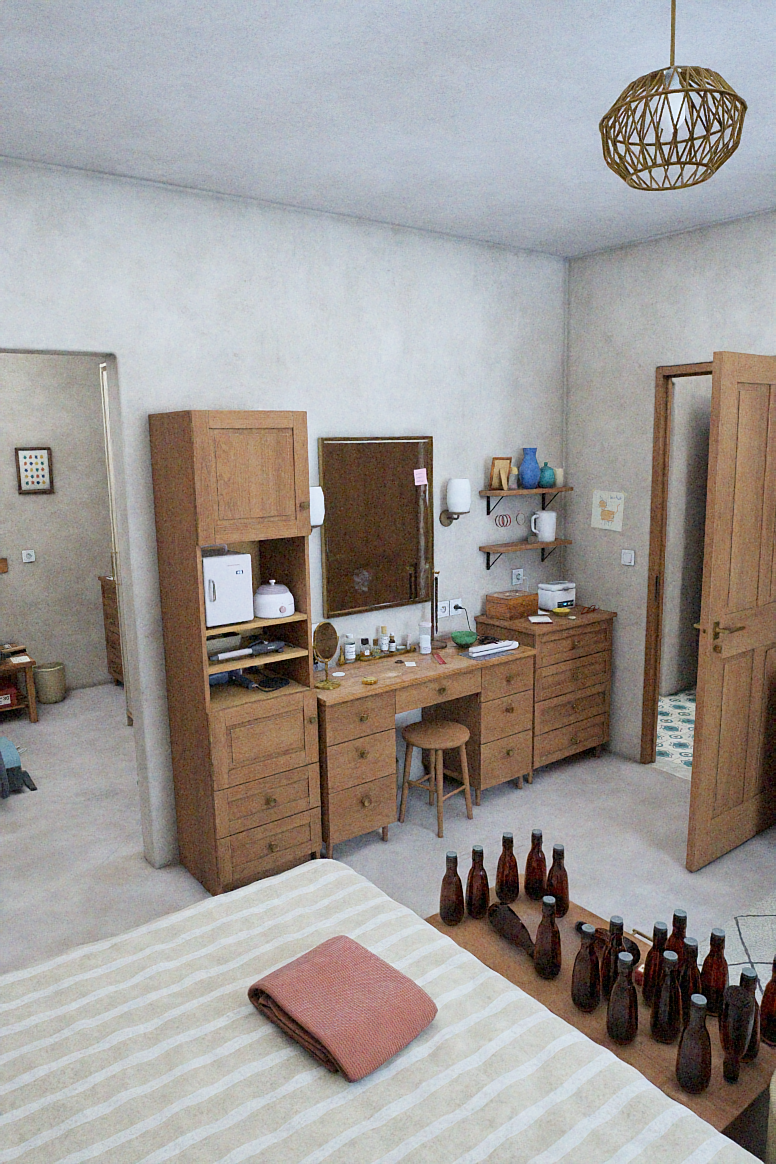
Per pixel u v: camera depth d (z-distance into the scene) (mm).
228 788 3061
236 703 3074
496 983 1823
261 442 2955
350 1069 1537
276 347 3403
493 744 3874
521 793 4056
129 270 2991
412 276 3781
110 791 4165
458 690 3683
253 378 3358
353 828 3414
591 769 4332
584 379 4404
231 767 3063
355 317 3621
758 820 3540
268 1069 1593
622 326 4162
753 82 2214
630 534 4283
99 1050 1646
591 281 4284
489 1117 1463
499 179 3050
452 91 2266
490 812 3854
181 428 2856
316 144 2656
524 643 4053
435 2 1793
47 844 3606
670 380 4033
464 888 3195
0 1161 1376
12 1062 1608
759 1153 1666
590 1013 1845
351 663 3755
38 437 5568
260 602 3133
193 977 1870
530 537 4348
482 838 3600
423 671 3600
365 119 2456
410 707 3519
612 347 4229
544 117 2460
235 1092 1531
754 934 2825
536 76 2176
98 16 1814
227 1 1770
